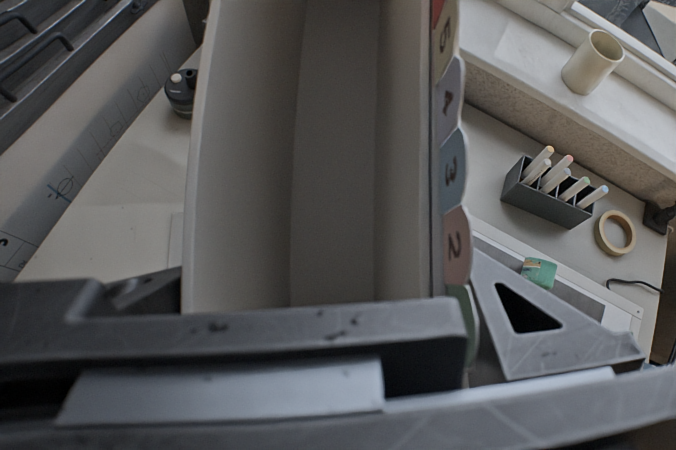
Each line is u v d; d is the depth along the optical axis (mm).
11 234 511
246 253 126
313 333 50
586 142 787
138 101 687
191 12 801
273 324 50
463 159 77
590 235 780
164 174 556
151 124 570
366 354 51
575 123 754
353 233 233
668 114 796
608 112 733
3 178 466
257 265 142
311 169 228
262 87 139
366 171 238
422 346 53
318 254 226
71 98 523
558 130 786
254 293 136
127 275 497
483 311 92
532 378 78
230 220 108
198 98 82
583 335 88
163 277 79
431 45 101
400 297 126
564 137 797
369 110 241
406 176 116
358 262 232
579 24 720
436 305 57
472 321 75
